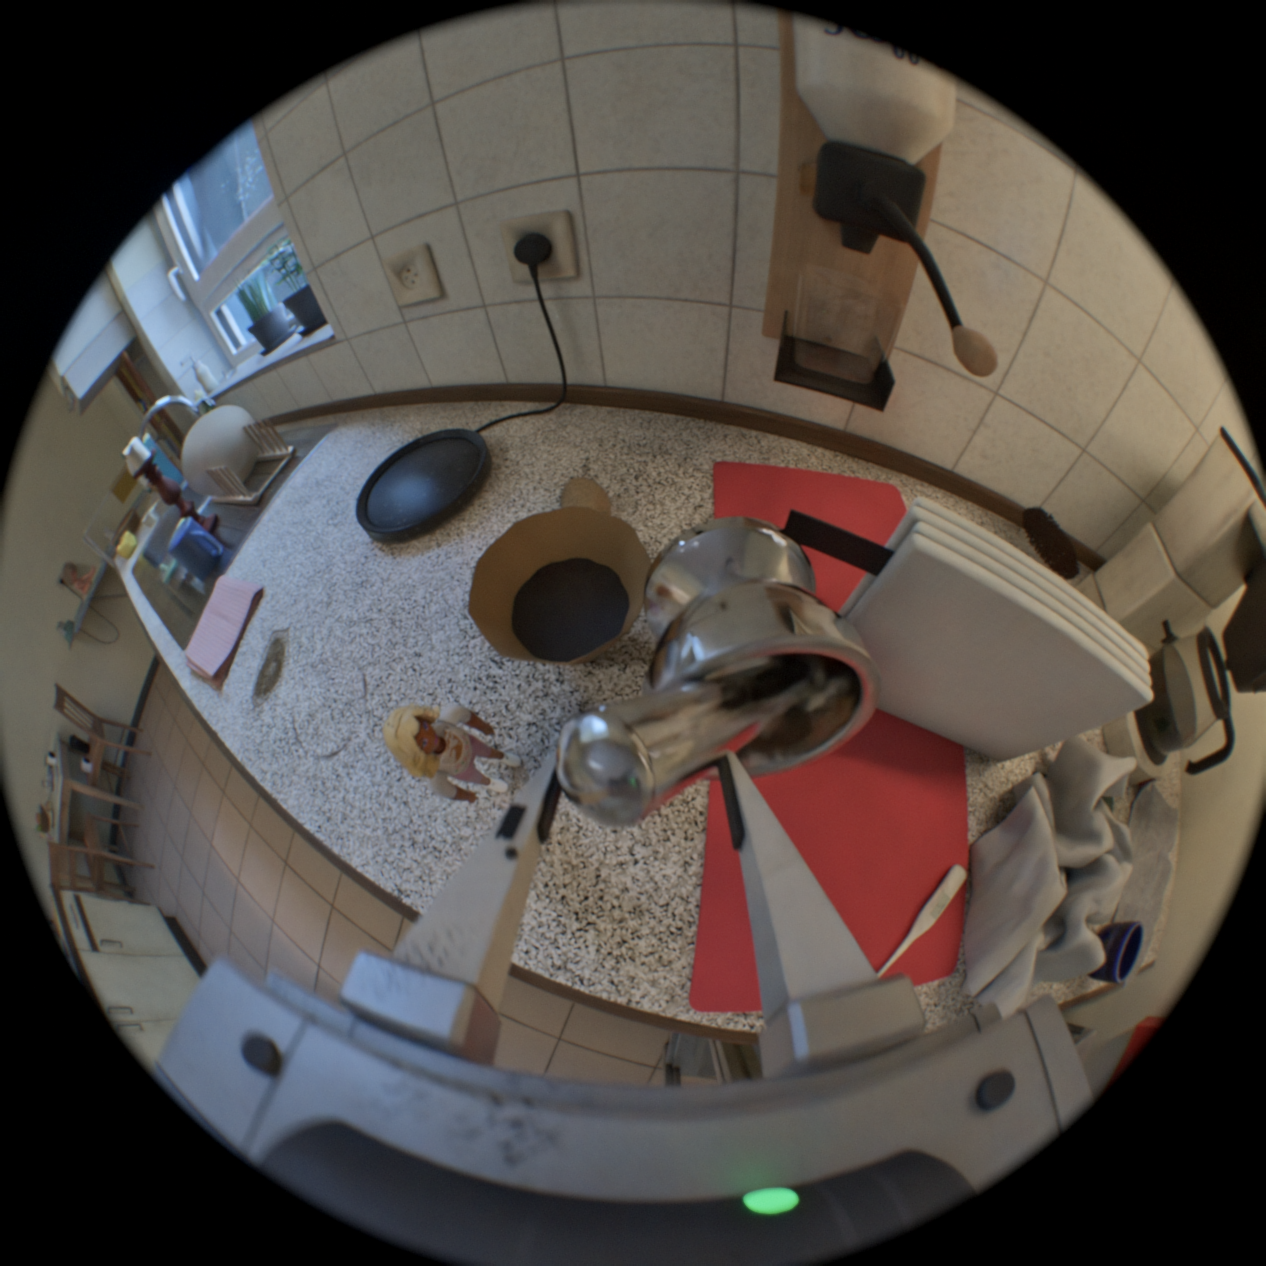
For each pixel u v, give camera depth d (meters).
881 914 0.210
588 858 0.251
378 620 0.345
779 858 0.070
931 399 0.302
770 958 0.052
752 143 0.138
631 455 0.416
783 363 0.266
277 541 0.422
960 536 0.144
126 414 0.603
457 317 0.378
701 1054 0.590
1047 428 0.239
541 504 0.391
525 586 0.288
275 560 0.405
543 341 0.400
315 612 0.358
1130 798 0.191
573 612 0.276
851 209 0.124
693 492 0.385
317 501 0.446
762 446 0.415
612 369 0.420
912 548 0.145
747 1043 0.181
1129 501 0.214
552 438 0.440
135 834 0.930
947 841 0.226
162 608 0.409
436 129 0.125
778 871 0.067
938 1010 0.163
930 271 0.124
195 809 1.061
